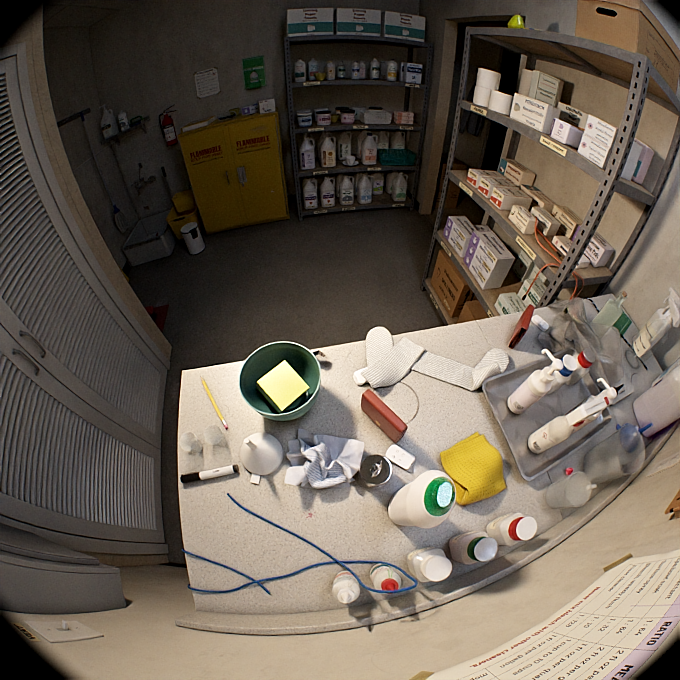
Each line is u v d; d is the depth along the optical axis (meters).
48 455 0.500
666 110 0.292
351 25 1.303
